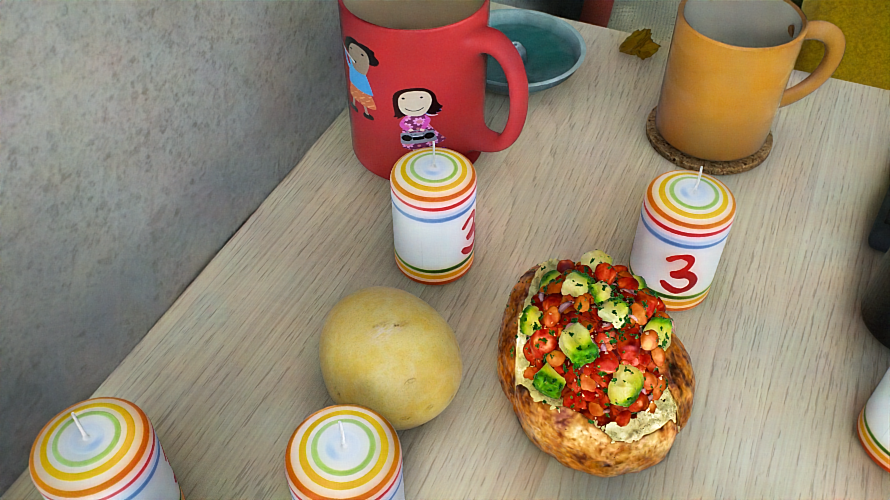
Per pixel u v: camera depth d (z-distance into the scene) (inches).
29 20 15.67
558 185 23.02
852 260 21.10
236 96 22.51
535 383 15.86
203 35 20.46
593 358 15.49
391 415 16.30
